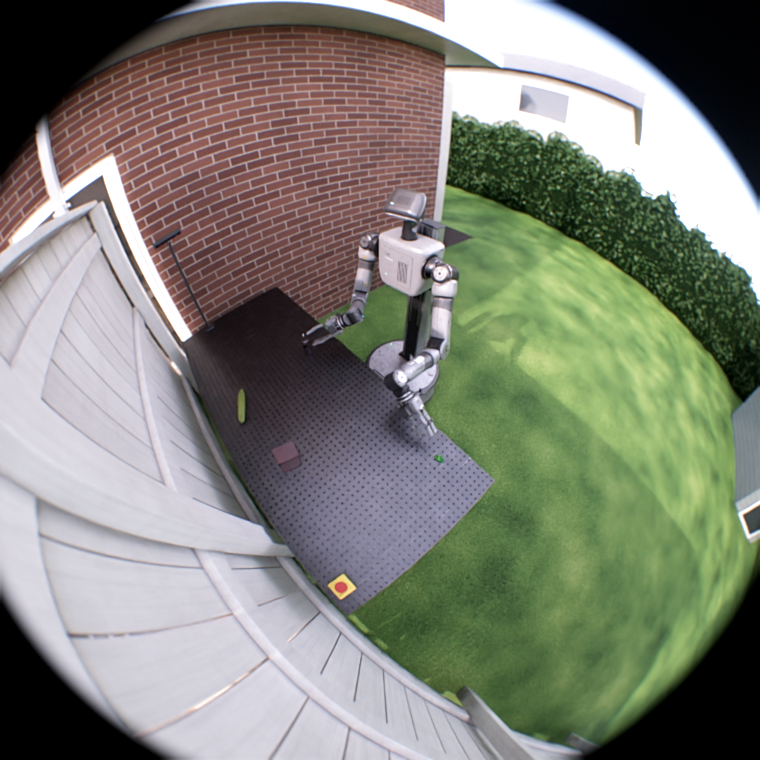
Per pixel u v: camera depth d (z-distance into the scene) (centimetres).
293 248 186.5
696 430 166.9
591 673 60.8
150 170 75.6
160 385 115.9
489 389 209.8
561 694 57.3
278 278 196.1
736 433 137.4
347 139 141.2
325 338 126.4
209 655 25.0
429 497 94.9
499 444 182.0
